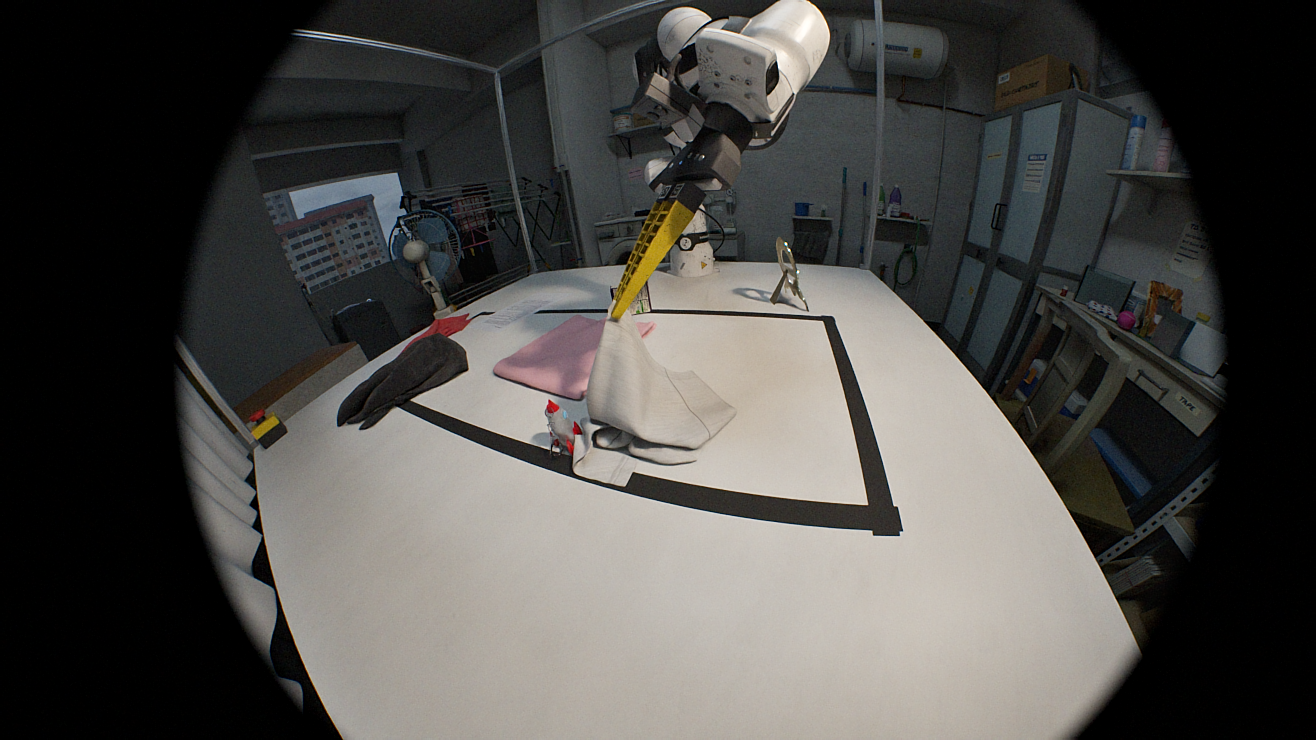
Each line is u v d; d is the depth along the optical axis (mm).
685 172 224
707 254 890
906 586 157
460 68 1503
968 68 1045
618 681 125
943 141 1401
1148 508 363
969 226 1329
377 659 95
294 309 1227
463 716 86
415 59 1111
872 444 283
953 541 176
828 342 484
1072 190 602
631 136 2005
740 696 116
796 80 199
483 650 128
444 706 87
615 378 278
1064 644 76
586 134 1739
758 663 133
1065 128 493
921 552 176
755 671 129
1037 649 83
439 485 256
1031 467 209
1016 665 83
